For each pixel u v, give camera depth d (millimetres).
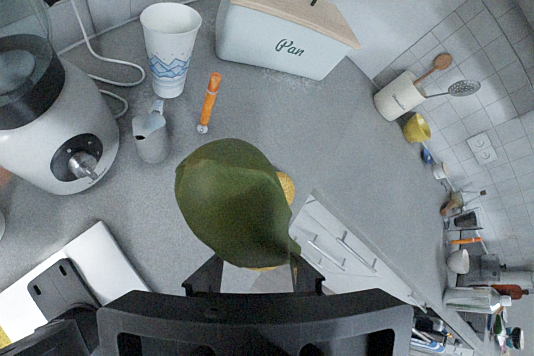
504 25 329
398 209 537
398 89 577
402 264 476
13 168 132
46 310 154
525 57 337
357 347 57
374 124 622
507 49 361
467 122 590
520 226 648
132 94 324
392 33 566
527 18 276
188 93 375
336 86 599
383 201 515
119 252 232
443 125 665
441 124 668
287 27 373
